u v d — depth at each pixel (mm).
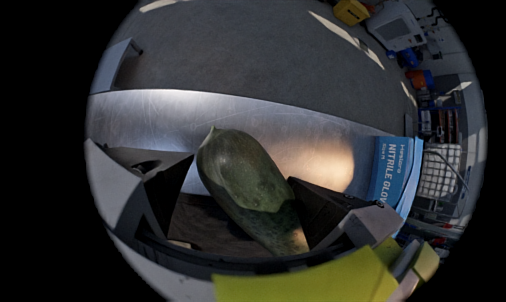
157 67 657
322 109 1277
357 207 55
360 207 55
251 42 983
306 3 1201
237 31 921
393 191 147
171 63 717
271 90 1077
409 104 2525
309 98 1218
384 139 177
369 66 1655
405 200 150
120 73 406
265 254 122
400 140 149
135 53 470
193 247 89
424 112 2754
